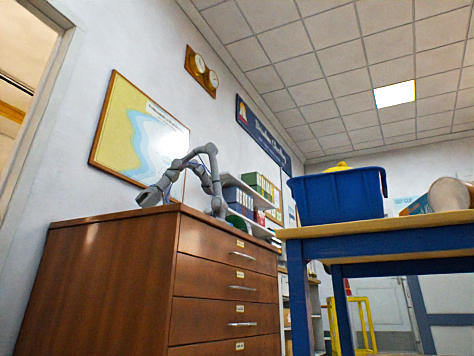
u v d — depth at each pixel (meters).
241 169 3.965
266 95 4.960
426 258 1.114
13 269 1.441
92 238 1.474
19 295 1.440
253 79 4.621
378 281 5.594
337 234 0.775
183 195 2.704
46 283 1.462
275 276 2.166
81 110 1.967
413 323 5.044
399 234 0.730
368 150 6.572
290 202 5.551
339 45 4.052
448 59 4.289
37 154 1.641
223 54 4.122
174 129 2.793
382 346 5.164
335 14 3.634
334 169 0.970
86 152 1.934
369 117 5.534
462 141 5.977
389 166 6.307
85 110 1.995
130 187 2.201
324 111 5.361
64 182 1.760
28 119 1.733
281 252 4.288
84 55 2.083
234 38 3.938
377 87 4.819
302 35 3.904
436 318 2.077
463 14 3.648
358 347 5.285
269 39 3.955
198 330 1.302
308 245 0.800
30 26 3.158
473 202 0.740
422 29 3.836
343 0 3.473
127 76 2.419
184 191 2.767
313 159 6.955
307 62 4.319
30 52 3.468
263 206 3.997
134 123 2.344
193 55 3.345
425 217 0.698
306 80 4.650
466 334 1.991
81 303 1.334
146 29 2.774
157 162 2.486
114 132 2.146
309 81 4.683
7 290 1.402
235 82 4.416
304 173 6.967
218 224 1.590
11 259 1.442
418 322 2.105
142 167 2.320
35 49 3.430
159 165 2.500
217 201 1.720
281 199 5.086
